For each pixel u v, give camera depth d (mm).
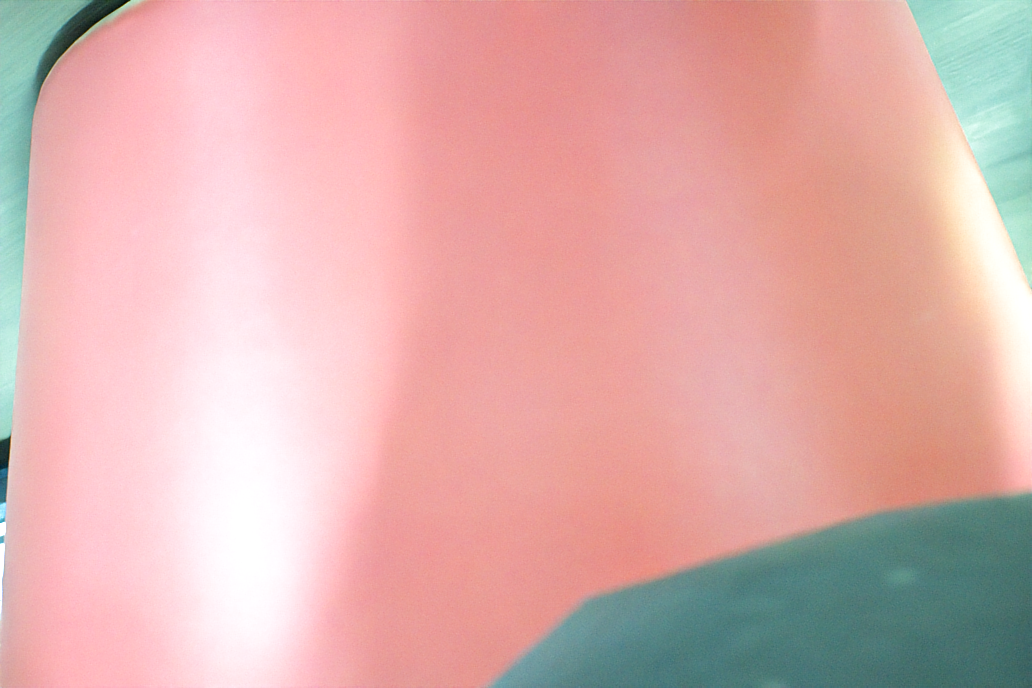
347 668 146
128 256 167
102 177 172
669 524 147
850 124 167
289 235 158
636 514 147
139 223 167
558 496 147
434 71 160
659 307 153
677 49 163
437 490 148
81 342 169
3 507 343
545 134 158
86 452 165
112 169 171
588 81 160
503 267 154
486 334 152
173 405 159
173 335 161
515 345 151
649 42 162
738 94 163
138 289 165
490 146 157
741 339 153
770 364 153
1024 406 166
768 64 166
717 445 150
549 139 158
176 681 152
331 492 151
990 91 254
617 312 153
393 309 154
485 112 158
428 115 159
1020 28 233
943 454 157
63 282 174
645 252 155
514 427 149
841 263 160
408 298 154
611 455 148
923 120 176
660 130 159
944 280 166
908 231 166
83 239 172
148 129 169
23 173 223
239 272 159
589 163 157
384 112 160
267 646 149
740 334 154
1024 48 240
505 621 145
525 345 151
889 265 162
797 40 168
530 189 156
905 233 165
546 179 156
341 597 148
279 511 152
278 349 156
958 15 225
